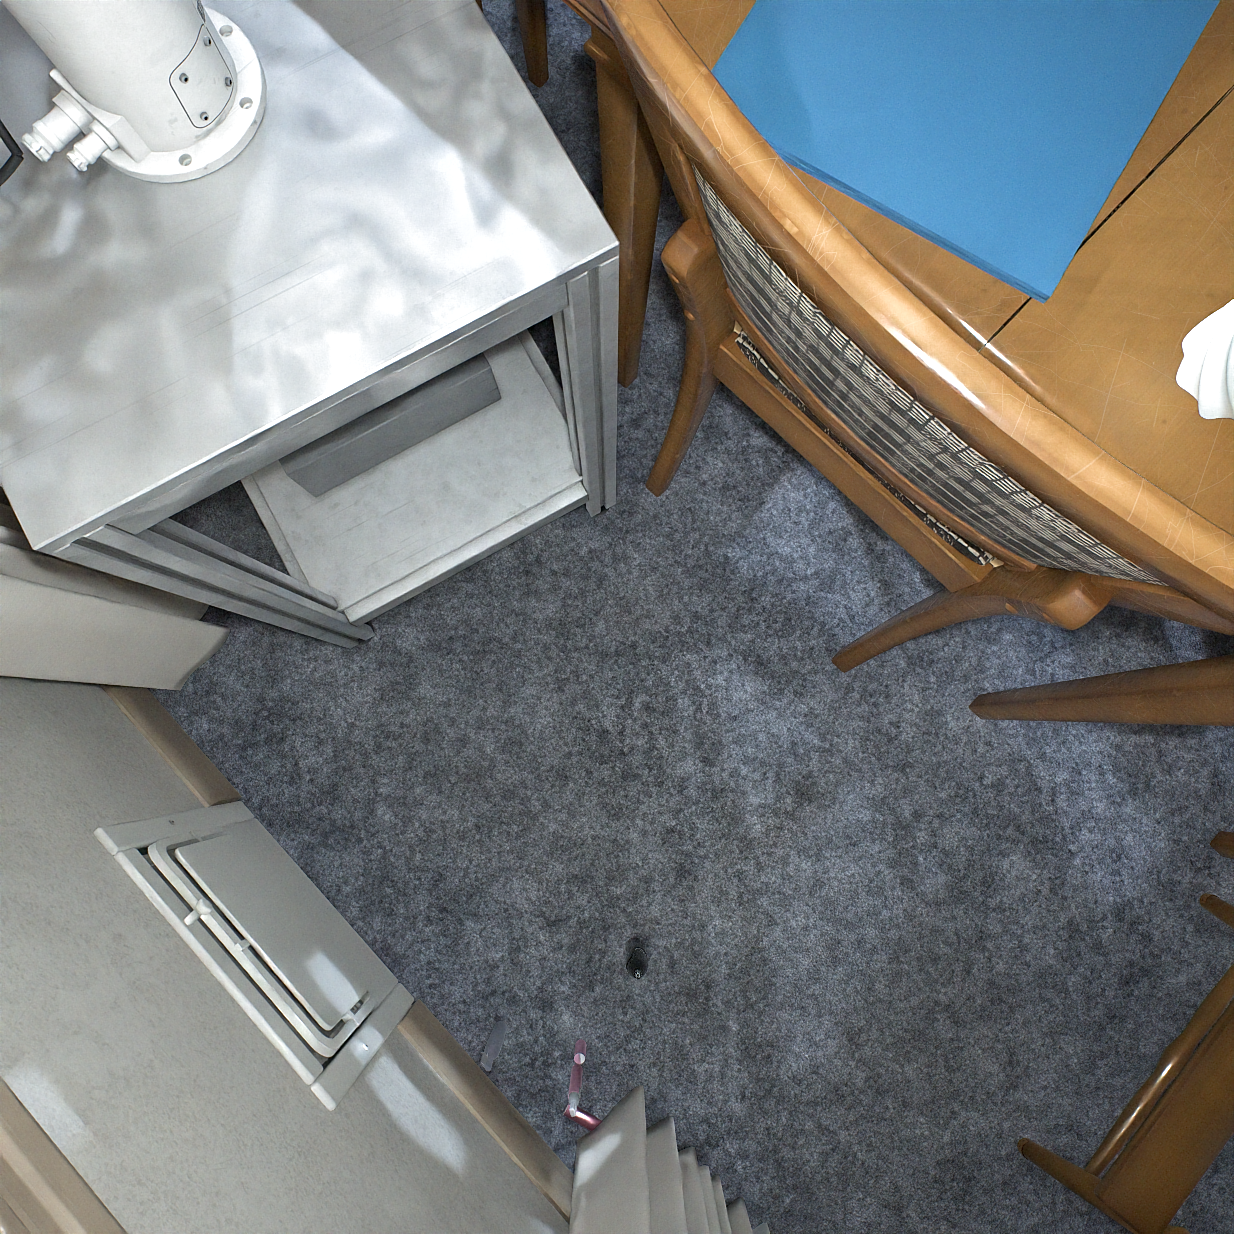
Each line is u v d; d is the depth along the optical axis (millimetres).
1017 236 519
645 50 423
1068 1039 1177
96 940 759
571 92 1354
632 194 807
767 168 418
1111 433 513
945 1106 1166
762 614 1250
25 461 560
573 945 1191
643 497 1272
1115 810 1216
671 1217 905
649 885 1202
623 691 1236
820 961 1189
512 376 1139
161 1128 656
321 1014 912
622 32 430
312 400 566
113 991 728
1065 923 1196
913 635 1019
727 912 1197
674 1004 1182
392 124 591
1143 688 817
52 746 942
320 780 1219
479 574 1257
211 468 575
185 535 707
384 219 582
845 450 840
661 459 1178
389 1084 975
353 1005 985
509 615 1249
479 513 1116
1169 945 1193
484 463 1124
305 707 1232
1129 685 847
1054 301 523
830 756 1225
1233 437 512
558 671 1239
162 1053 719
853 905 1199
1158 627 1249
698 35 545
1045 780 1221
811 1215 1148
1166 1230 938
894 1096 1167
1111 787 1220
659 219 1328
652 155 772
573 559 1260
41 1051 620
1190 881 1204
